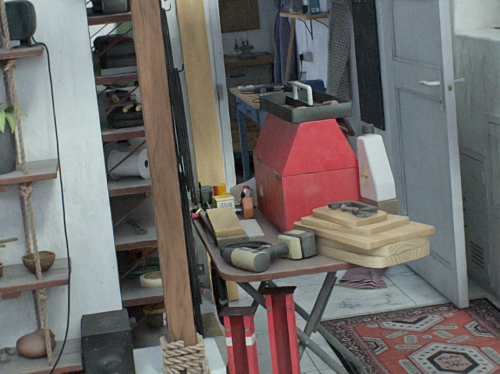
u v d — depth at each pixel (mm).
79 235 3393
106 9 3422
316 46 7679
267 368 4661
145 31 3018
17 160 3290
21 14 3116
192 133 5620
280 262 3406
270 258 3363
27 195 3107
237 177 8936
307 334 3639
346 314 5255
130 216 3825
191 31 5625
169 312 3152
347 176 3674
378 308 5295
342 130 3864
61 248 3391
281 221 3735
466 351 4599
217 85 5730
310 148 3638
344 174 3671
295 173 3643
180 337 3168
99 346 3177
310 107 3620
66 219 3380
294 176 3644
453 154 4993
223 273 3360
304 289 5721
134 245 3458
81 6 3287
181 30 5618
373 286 5623
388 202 3586
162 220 3107
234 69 8808
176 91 3405
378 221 3357
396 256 3253
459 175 5013
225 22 9328
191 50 5624
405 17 5444
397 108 5740
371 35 6150
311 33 7751
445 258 5280
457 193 5025
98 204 3386
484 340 4704
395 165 5973
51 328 3426
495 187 5094
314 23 7652
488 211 5232
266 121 4078
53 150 3341
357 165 3674
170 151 3080
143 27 3016
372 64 6204
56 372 3188
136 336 3746
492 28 5447
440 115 5092
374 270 5909
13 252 3372
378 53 6089
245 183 4255
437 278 5395
